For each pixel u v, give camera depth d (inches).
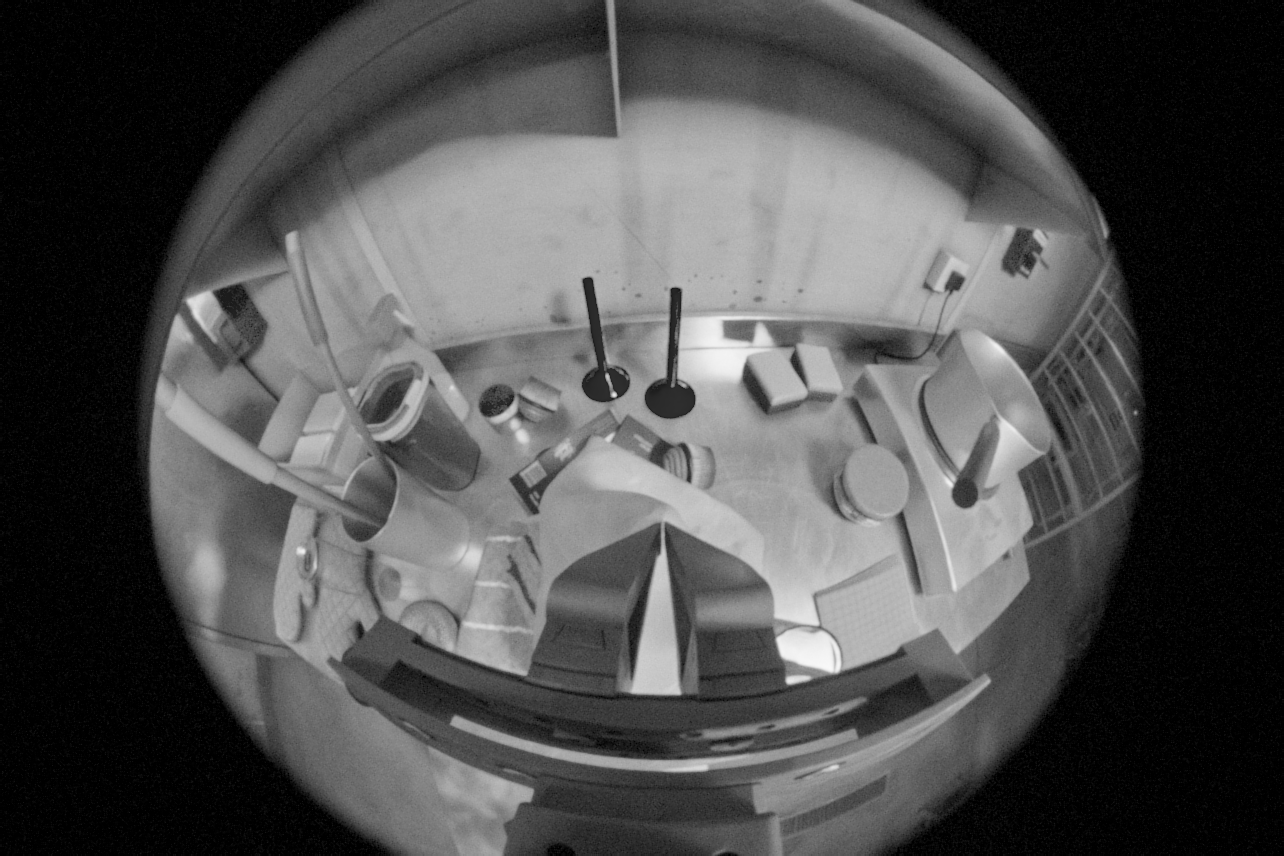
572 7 2.74
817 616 10.81
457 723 7.75
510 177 10.92
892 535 12.45
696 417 17.59
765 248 15.21
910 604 9.76
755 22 3.30
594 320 14.78
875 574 11.19
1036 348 18.83
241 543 10.18
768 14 2.55
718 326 19.21
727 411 17.75
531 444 16.97
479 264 14.80
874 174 9.91
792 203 12.59
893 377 15.21
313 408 16.28
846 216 12.67
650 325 18.94
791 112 8.17
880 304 17.98
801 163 10.50
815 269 16.14
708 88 7.73
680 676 2.90
